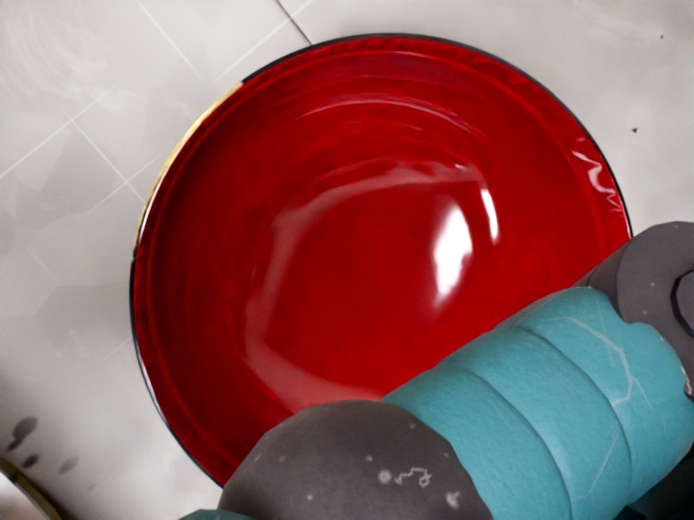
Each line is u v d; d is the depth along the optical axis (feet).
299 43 0.898
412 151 0.844
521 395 0.201
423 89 0.793
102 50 0.876
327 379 0.864
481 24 0.920
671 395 0.211
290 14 0.895
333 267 0.860
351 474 0.177
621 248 0.230
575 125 0.703
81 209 0.892
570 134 0.721
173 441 0.935
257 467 0.188
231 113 0.716
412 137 0.837
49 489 0.925
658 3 0.941
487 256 0.865
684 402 0.213
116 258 0.903
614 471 0.203
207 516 0.179
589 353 0.209
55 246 0.894
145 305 0.708
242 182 0.818
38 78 0.872
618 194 0.712
